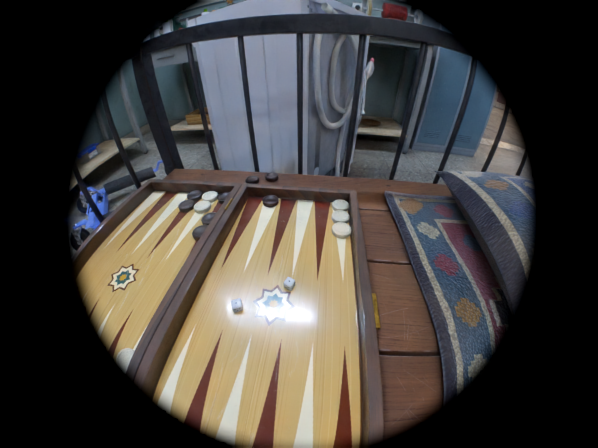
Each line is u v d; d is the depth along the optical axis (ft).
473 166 5.121
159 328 0.613
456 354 0.583
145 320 0.694
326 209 1.208
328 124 2.771
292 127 2.542
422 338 0.681
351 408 0.514
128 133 6.595
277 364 0.610
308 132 2.644
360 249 0.880
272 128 2.752
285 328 0.698
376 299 0.739
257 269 0.887
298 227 1.089
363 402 0.519
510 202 0.770
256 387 0.558
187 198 1.268
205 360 0.609
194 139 6.509
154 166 5.063
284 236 1.039
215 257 0.933
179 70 6.355
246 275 0.863
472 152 5.561
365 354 0.578
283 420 0.493
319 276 0.860
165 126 1.519
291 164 2.884
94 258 0.902
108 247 0.964
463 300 0.746
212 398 0.527
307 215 1.166
